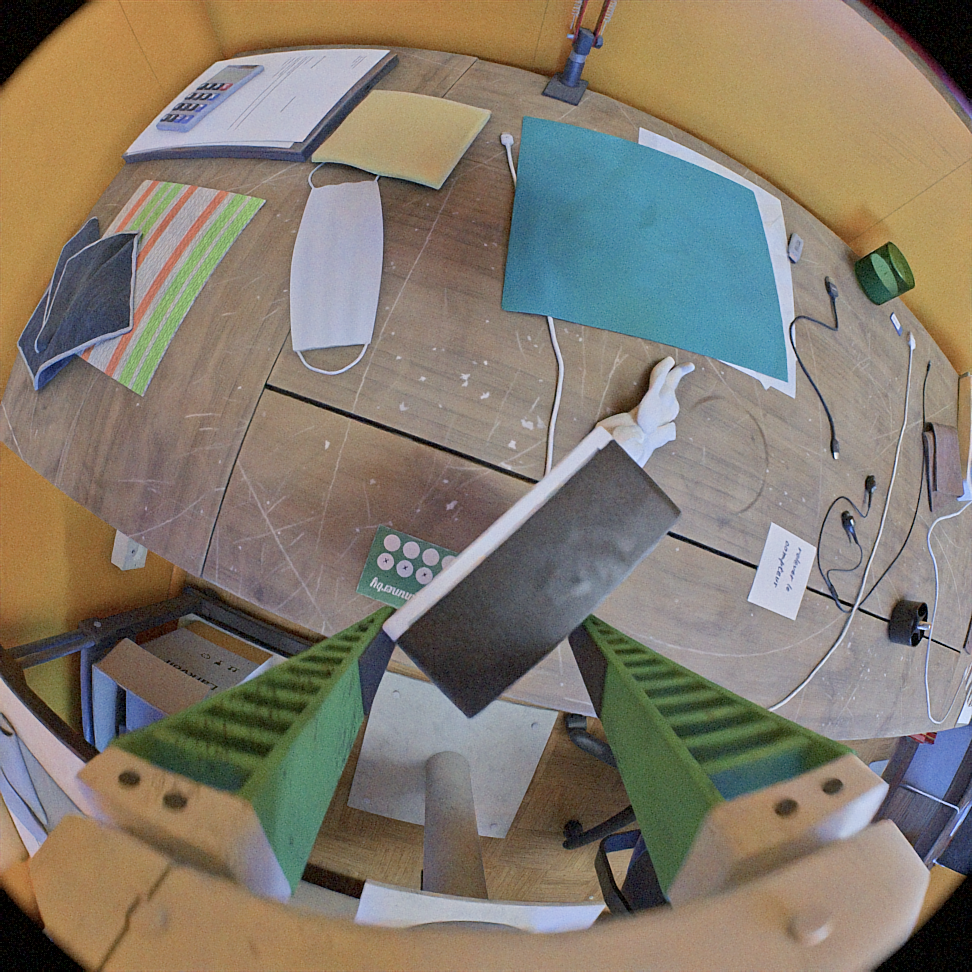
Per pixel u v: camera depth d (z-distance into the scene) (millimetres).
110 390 304
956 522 392
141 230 301
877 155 236
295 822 58
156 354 308
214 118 307
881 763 1127
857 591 356
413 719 996
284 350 321
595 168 359
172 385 311
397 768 981
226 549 307
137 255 311
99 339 286
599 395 340
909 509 374
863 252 412
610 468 142
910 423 385
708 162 378
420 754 989
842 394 370
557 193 351
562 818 1016
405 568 318
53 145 179
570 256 346
